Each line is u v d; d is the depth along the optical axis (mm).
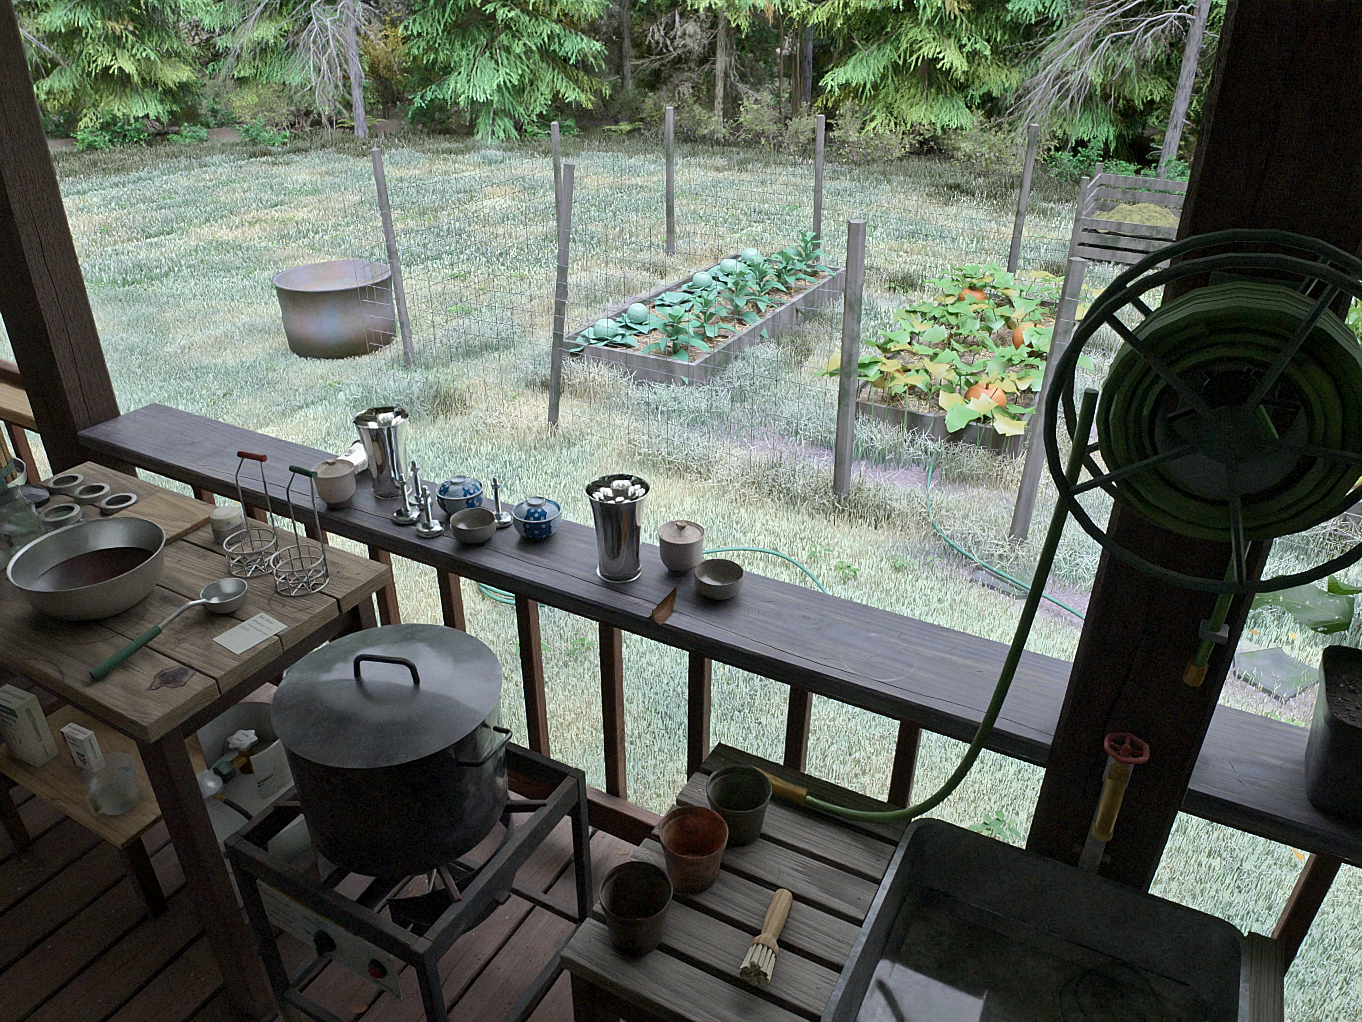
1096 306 1068
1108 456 1037
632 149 19120
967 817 3466
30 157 2149
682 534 1791
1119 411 1000
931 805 1400
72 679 1533
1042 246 12075
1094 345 8209
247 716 2033
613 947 1311
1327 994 2865
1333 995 2839
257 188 14532
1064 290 4620
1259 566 1164
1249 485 981
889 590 4844
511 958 1994
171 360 7718
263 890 1554
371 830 1428
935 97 18661
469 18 20050
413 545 1931
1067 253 11377
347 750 1380
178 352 7847
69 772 2105
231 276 9984
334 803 1412
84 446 2435
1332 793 1272
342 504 2056
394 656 1555
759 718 3963
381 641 1600
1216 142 998
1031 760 1557
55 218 2234
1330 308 1011
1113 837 1423
